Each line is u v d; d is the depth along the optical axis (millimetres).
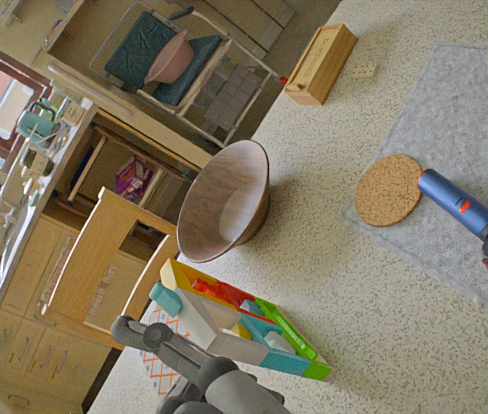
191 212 728
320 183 587
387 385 374
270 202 653
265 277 587
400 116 518
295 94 677
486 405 287
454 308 359
